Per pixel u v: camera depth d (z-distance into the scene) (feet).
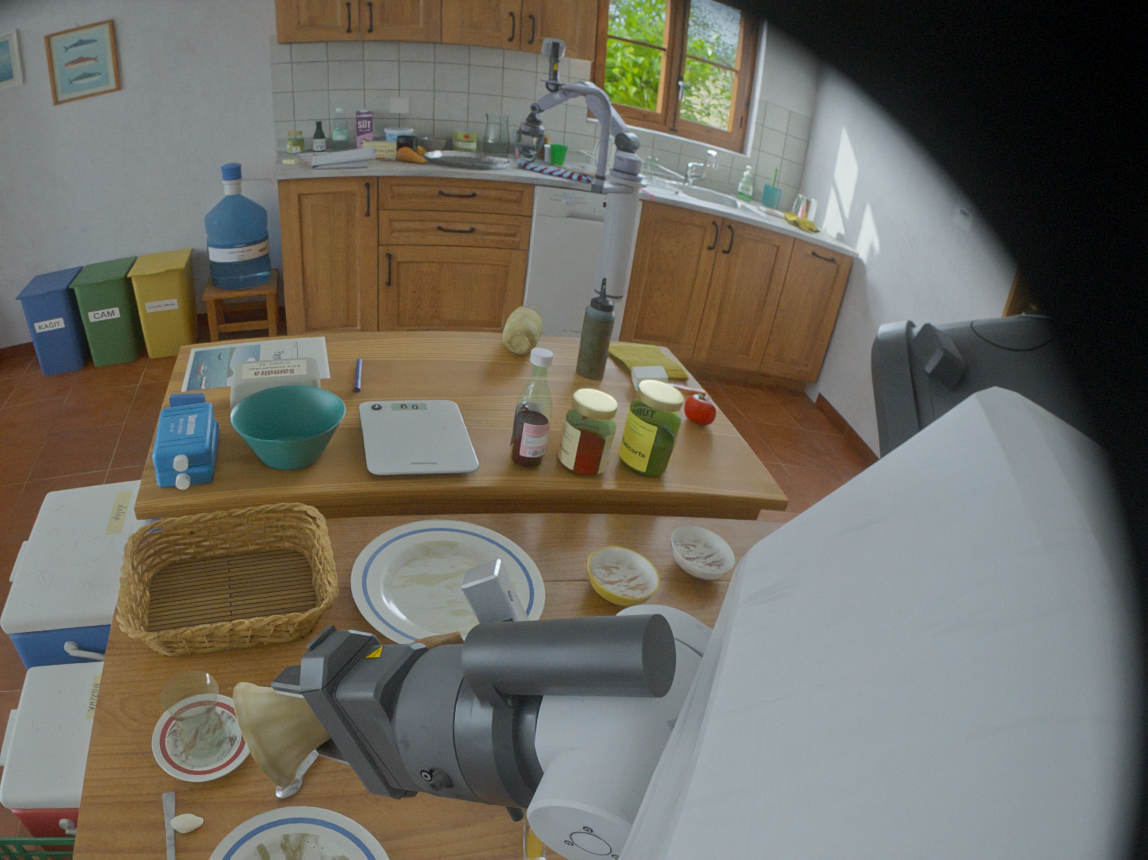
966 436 0.236
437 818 2.420
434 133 7.735
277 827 2.351
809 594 0.275
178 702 2.664
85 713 4.548
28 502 7.541
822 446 8.380
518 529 3.303
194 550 3.155
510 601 1.438
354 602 3.025
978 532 0.201
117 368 9.492
